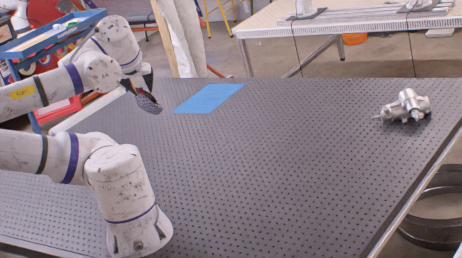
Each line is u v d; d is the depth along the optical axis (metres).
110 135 2.861
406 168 2.008
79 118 4.097
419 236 2.828
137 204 1.898
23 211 2.399
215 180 2.246
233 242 1.880
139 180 1.893
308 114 2.544
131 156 1.873
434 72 4.499
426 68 4.595
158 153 2.564
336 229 1.812
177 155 2.504
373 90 2.596
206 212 2.068
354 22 3.569
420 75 4.512
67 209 2.326
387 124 2.303
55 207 2.364
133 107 3.111
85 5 6.569
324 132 2.369
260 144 2.411
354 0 3.946
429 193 3.175
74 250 2.060
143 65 2.148
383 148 2.156
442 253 2.780
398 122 2.296
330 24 3.644
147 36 7.129
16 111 1.770
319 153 2.238
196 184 2.254
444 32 5.130
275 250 1.794
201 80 3.218
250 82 3.022
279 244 1.815
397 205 1.851
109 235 1.956
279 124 2.528
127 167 1.857
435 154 2.054
